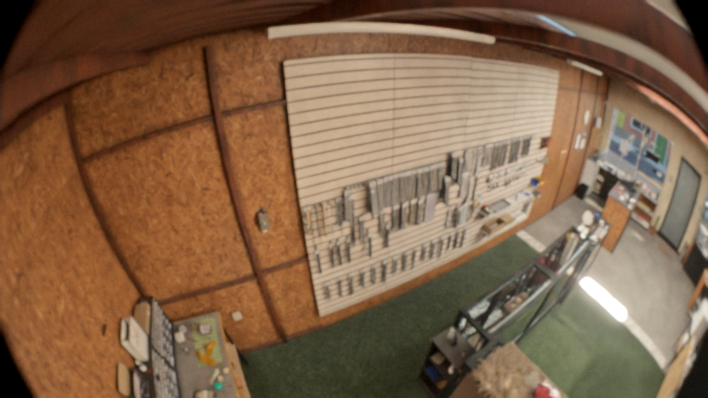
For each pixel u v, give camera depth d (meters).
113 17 0.290
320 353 2.746
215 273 2.087
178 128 1.464
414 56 1.947
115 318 1.228
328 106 1.856
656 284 2.539
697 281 1.557
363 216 2.420
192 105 1.475
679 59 0.074
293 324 2.795
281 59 1.599
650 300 2.347
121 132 1.299
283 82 1.679
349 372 2.545
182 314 2.102
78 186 1.157
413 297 3.367
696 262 1.771
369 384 2.416
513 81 2.560
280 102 1.700
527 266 2.219
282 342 2.849
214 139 1.642
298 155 1.928
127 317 1.407
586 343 2.301
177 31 0.844
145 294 1.822
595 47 0.685
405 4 0.522
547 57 2.728
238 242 2.063
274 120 1.774
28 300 0.371
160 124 1.422
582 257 2.539
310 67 1.670
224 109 1.586
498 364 1.510
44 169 0.734
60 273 0.759
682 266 2.417
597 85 3.838
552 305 2.684
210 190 1.780
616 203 3.332
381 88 1.963
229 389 1.518
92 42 0.365
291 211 2.157
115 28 0.375
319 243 2.394
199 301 2.130
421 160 2.464
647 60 0.579
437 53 2.062
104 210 1.420
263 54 1.533
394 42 1.866
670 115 2.581
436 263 3.378
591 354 2.139
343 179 2.189
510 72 2.497
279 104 1.703
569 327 2.585
